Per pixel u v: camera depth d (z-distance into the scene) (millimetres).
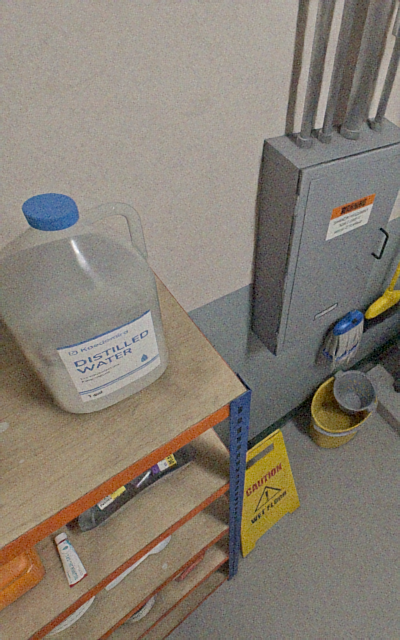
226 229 944
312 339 1711
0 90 510
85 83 566
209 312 1093
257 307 1203
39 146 574
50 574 694
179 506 804
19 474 494
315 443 2104
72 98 566
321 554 1780
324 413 2231
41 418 539
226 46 673
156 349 568
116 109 614
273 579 1676
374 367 2408
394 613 1705
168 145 711
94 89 578
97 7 525
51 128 571
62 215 413
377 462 2125
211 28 639
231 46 680
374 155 953
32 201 415
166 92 651
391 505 1996
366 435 2211
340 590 1710
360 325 1768
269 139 859
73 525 744
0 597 626
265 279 1098
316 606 1653
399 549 1873
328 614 1646
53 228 414
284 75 791
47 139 576
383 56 952
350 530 1874
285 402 1959
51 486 493
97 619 917
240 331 1266
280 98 819
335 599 1685
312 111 820
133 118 640
